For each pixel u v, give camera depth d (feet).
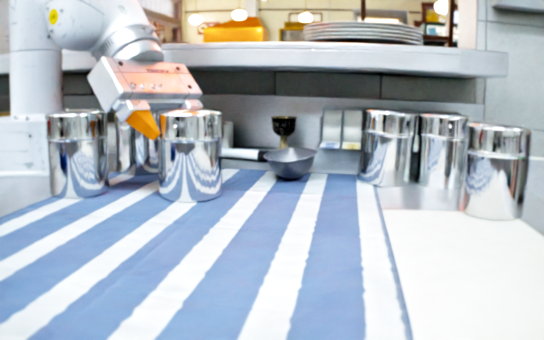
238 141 2.805
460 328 0.724
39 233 1.133
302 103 2.699
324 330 0.729
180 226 1.258
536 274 0.928
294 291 0.877
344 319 0.765
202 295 0.849
